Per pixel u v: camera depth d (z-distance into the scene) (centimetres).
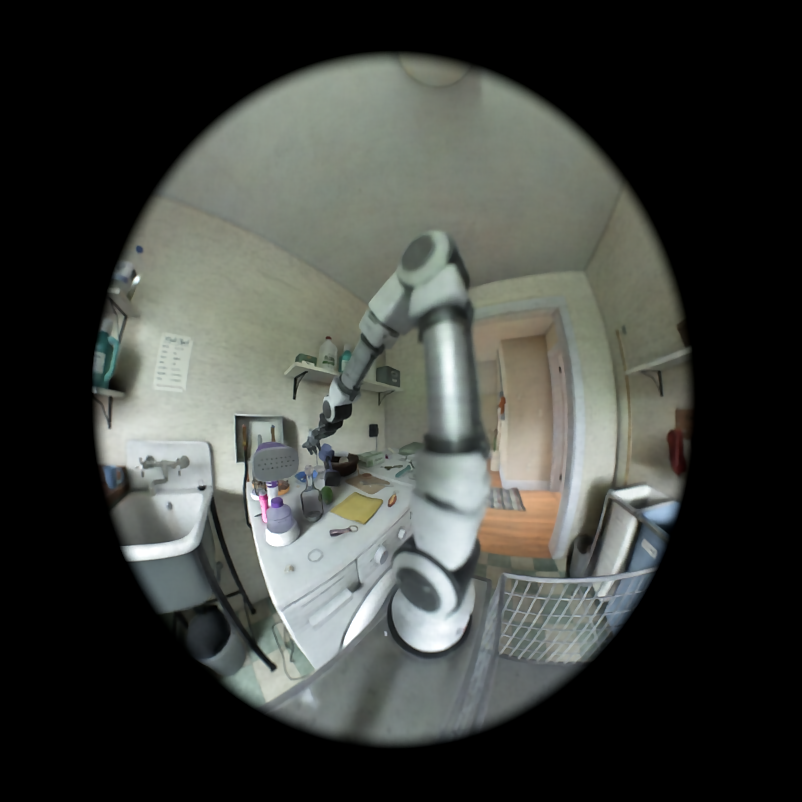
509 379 210.8
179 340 27.2
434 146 24.5
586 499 49.9
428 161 32.2
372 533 38.3
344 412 39.2
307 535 32.8
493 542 103.5
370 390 156.1
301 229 63.1
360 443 141.8
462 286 16.3
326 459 75.4
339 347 125.1
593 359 55.3
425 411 148.1
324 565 24.3
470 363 16.1
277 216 47.9
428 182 43.2
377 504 53.3
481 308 115.4
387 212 62.7
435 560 12.9
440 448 15.1
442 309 15.8
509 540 98.1
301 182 34.9
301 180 33.9
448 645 8.4
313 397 103.2
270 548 23.6
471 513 12.4
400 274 19.6
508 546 91.2
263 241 58.0
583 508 50.0
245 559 42.8
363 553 32.6
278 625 29.2
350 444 131.2
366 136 20.7
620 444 34.3
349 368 32.1
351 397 35.0
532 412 184.3
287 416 85.3
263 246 59.1
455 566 11.4
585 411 60.5
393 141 23.7
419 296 17.5
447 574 11.5
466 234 71.6
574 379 66.7
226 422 51.9
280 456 28.3
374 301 25.1
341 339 126.9
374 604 28.1
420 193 50.1
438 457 14.9
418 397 153.6
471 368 15.8
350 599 22.7
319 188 41.5
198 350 37.4
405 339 167.1
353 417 136.4
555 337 136.0
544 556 61.7
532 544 80.6
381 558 35.0
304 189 39.3
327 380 104.5
